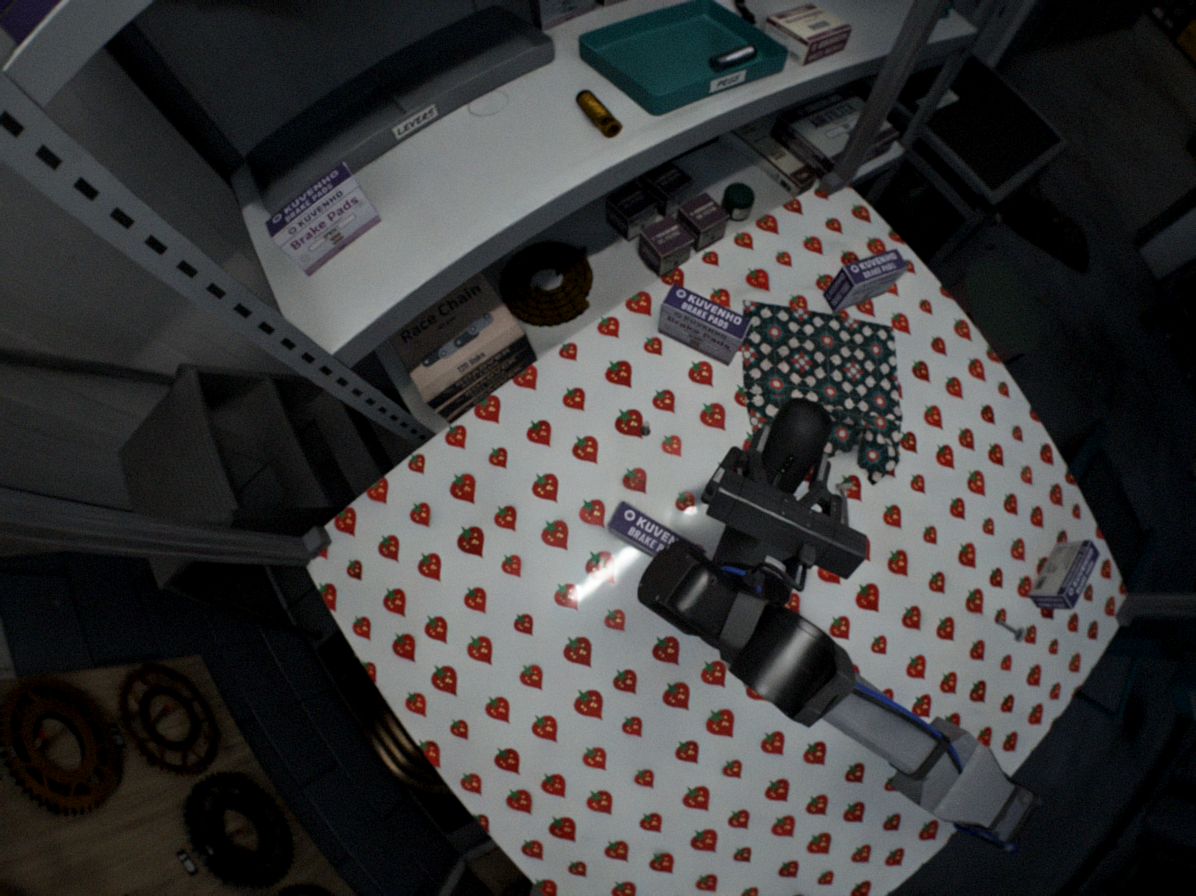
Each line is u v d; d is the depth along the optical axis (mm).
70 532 243
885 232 732
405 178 528
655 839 579
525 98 549
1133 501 1405
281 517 738
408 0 499
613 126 530
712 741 603
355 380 550
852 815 577
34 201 300
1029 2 1227
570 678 621
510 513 658
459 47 573
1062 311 1549
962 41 628
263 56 431
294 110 545
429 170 529
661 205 967
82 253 428
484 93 547
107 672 590
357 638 630
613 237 990
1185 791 958
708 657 623
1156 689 1255
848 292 642
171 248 247
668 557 387
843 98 987
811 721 307
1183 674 543
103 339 564
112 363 615
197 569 1066
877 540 645
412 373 810
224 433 1014
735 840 576
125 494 856
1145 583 1343
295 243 451
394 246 509
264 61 439
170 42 310
